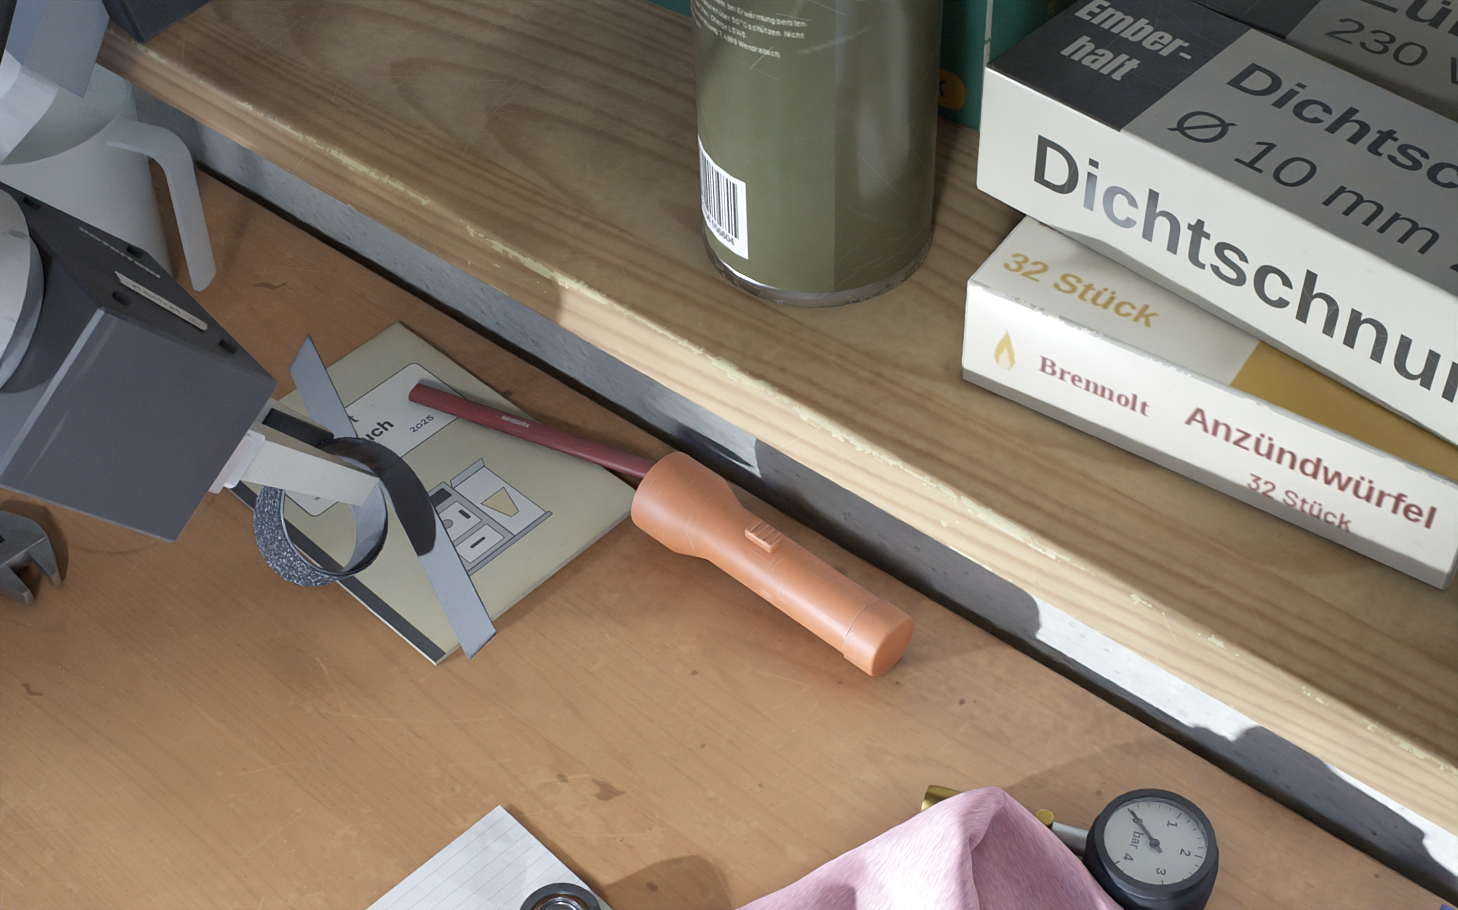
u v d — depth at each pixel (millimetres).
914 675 928
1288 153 440
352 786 894
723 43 470
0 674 947
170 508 574
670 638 949
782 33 457
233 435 576
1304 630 437
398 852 868
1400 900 829
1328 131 446
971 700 916
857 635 909
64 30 504
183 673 944
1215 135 446
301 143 587
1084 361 466
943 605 982
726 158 497
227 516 1017
